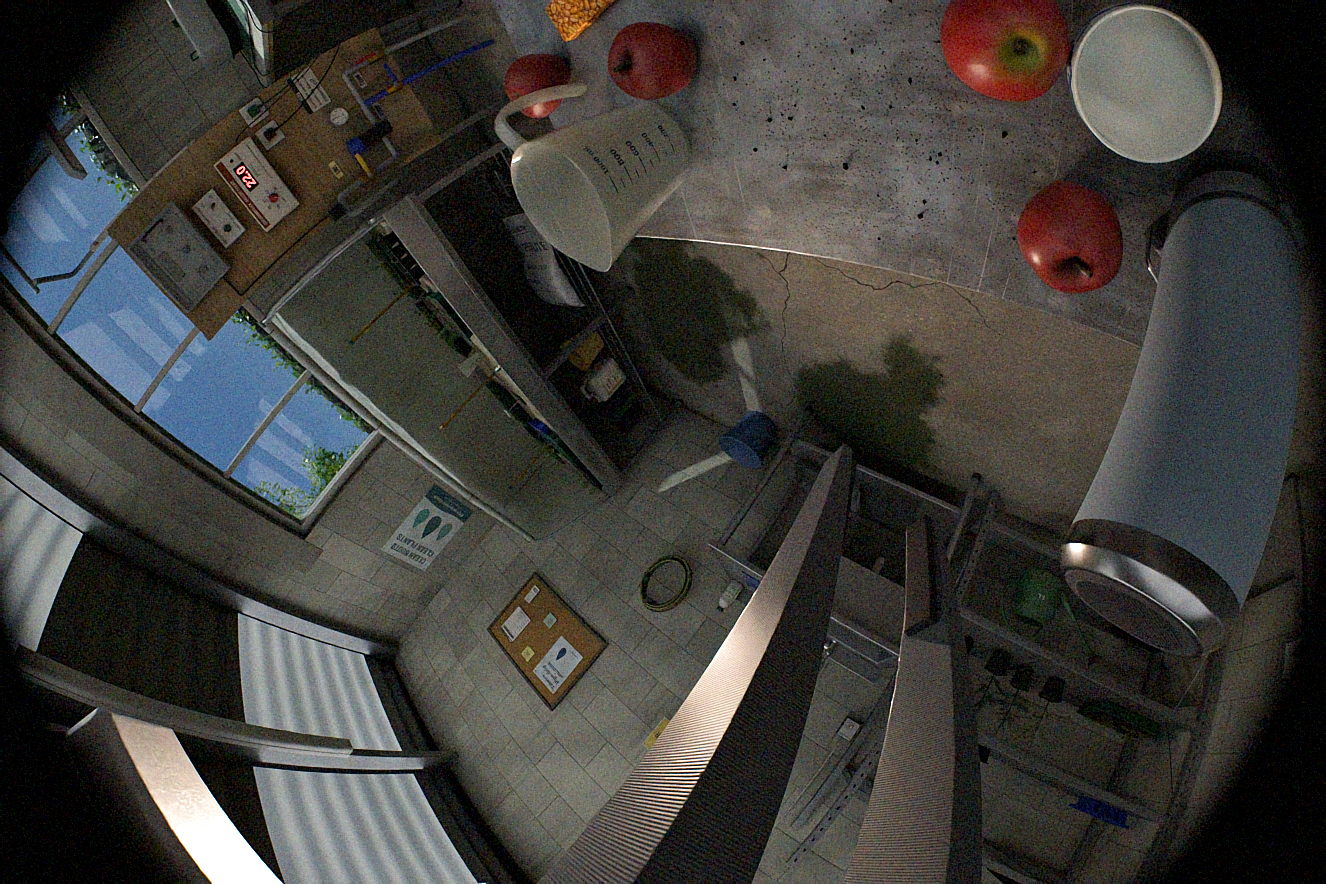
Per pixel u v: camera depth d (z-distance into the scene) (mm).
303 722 1310
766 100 247
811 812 1235
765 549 2152
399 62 1289
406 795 1441
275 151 853
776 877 1098
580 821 1491
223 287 898
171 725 575
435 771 1732
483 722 1972
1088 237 128
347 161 1065
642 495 2648
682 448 2773
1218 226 60
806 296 1415
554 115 385
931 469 1633
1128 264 146
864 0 146
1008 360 988
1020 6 75
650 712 1793
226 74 748
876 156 231
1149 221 118
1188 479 62
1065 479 1076
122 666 598
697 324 2036
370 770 1355
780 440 2410
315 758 1095
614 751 1705
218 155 704
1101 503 93
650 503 2590
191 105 700
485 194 1968
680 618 2069
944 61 148
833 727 1477
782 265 1374
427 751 1695
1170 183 94
